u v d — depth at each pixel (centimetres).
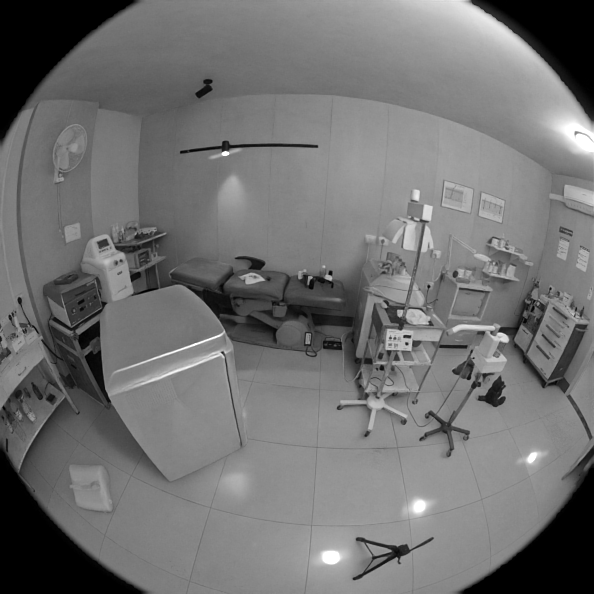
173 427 96.4
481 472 109.9
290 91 191.2
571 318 142.1
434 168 216.5
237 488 113.6
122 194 222.1
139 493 90.3
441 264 260.2
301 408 182.4
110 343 85.5
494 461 114.8
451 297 239.4
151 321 106.2
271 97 200.3
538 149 140.6
